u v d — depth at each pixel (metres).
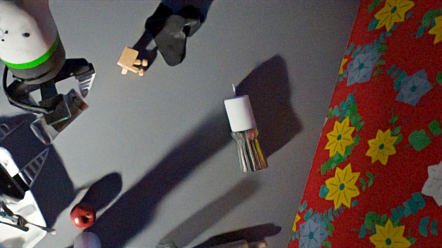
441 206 0.642
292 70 1.036
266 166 0.964
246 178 1.020
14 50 0.541
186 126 1.028
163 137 1.027
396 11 0.897
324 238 0.886
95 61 1.038
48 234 1.013
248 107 0.967
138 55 1.039
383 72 0.874
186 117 1.029
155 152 1.024
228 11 1.045
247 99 0.970
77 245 0.931
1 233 1.004
